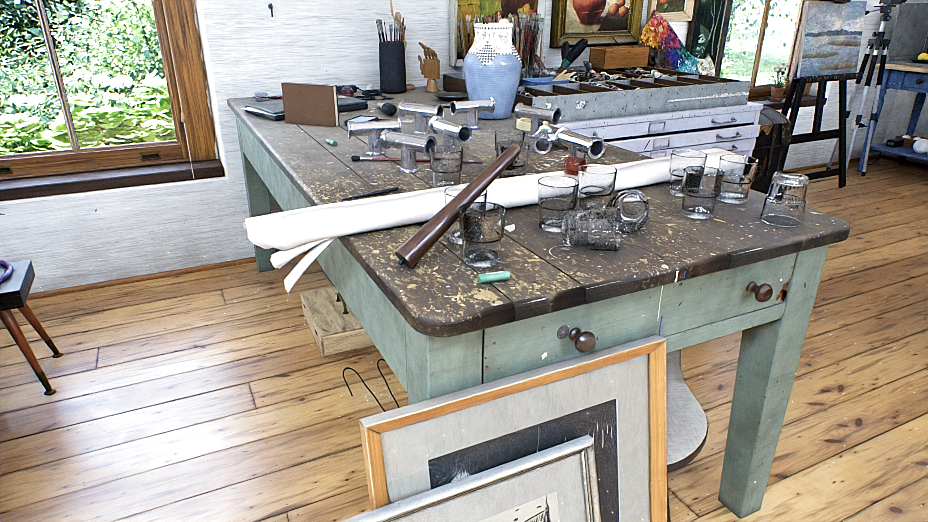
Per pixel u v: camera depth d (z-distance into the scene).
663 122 2.482
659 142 2.465
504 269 0.988
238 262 2.869
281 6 2.575
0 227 2.418
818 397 1.945
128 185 2.558
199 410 1.874
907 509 1.523
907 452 1.712
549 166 1.576
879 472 1.640
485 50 2.053
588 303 0.944
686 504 1.536
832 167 4.528
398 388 1.982
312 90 2.005
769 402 1.356
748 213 1.246
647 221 1.200
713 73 3.584
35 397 1.931
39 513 1.503
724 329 1.188
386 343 1.082
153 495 1.557
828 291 2.639
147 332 2.303
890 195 3.901
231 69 2.576
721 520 1.489
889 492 1.575
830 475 1.629
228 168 2.713
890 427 1.811
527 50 2.622
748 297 1.186
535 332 0.973
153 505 1.527
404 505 0.889
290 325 2.353
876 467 1.658
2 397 1.931
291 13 2.601
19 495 1.556
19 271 1.925
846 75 3.688
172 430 1.791
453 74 2.865
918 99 4.403
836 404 1.916
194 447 1.722
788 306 1.254
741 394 1.405
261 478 1.613
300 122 2.065
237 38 2.545
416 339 0.925
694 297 1.115
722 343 2.243
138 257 2.685
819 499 1.552
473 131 1.974
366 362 2.119
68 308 2.474
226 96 2.605
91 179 2.493
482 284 0.938
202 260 2.810
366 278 1.128
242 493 1.564
